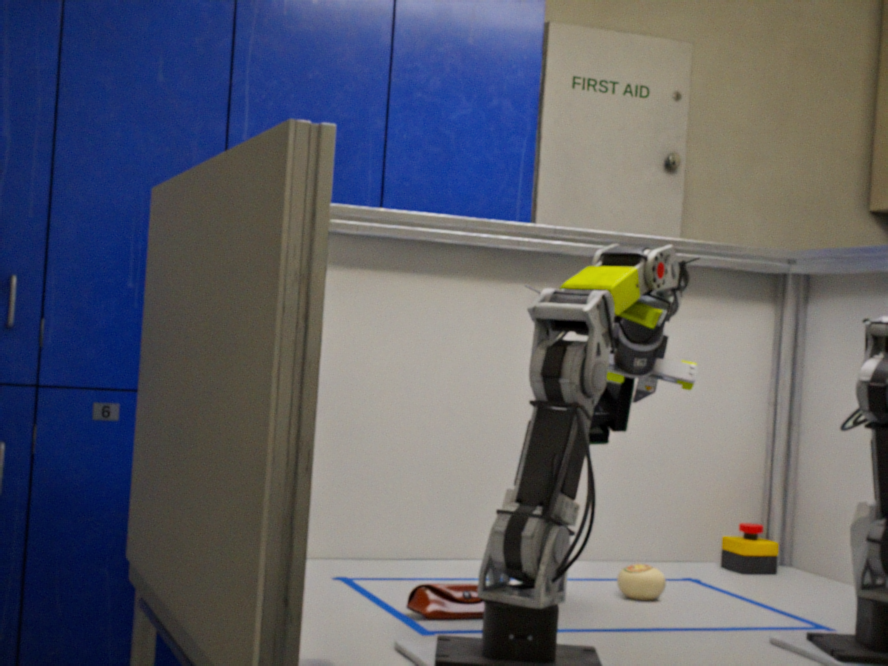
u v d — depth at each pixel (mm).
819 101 3435
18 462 2377
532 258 2293
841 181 3459
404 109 2593
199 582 1549
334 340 2175
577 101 3056
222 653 1416
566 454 1511
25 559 2385
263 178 1385
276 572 1303
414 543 2229
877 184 3455
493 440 2274
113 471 2429
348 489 2188
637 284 1658
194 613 1563
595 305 1551
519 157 2670
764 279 2453
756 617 1930
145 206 2439
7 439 2370
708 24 3330
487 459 2271
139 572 1941
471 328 2257
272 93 2510
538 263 2297
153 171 2443
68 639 2409
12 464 2374
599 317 1561
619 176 3092
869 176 3486
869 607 1682
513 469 2288
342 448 2183
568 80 3048
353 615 1754
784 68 3400
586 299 1577
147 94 2437
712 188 3341
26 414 2380
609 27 3244
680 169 3142
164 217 1942
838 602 2101
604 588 2079
